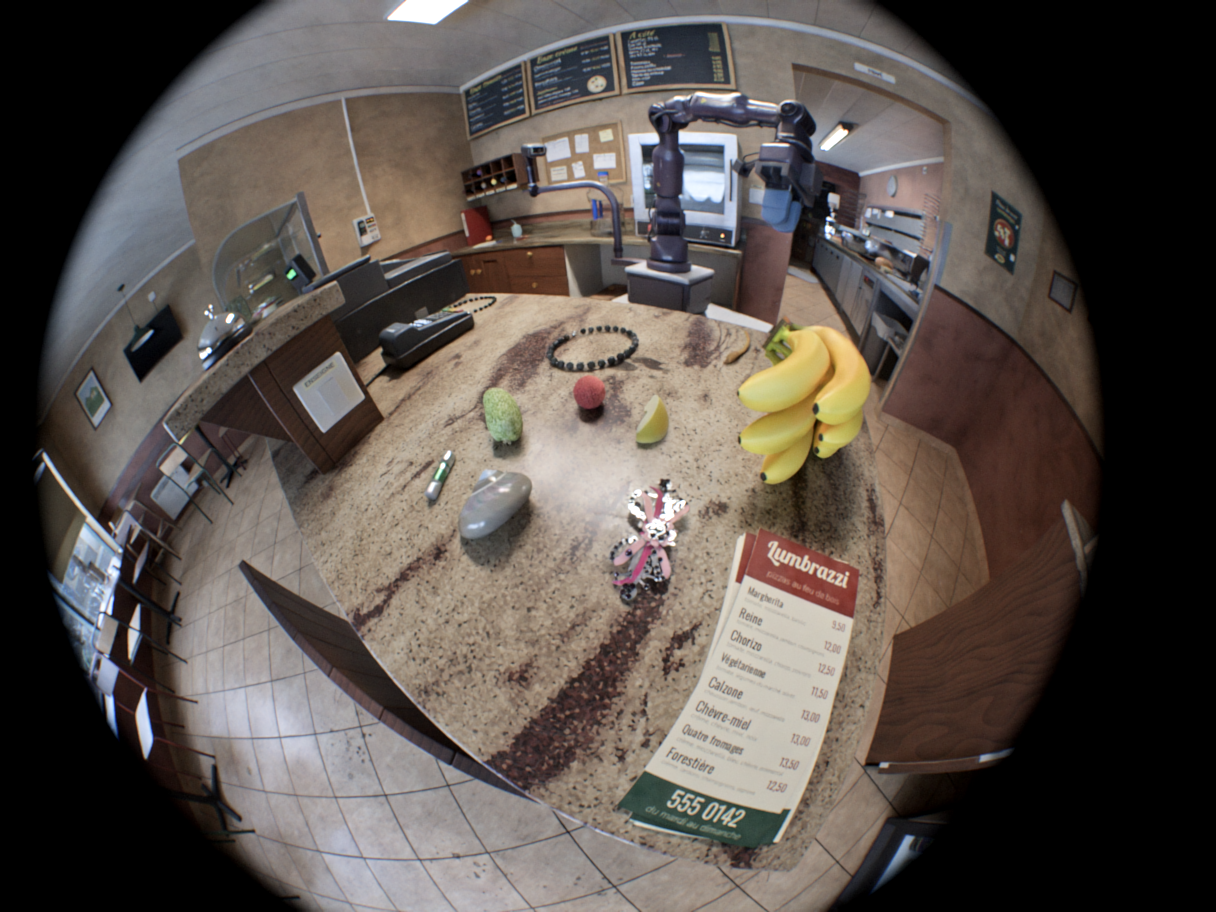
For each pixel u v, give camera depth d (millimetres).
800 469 239
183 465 1425
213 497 1673
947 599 533
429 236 1785
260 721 500
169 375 1111
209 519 1397
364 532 247
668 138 393
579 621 182
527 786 103
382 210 1386
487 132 1439
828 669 111
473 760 180
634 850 332
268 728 493
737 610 158
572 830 418
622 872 263
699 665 148
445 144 1450
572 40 717
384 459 318
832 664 112
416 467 302
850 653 119
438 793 500
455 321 521
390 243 1560
